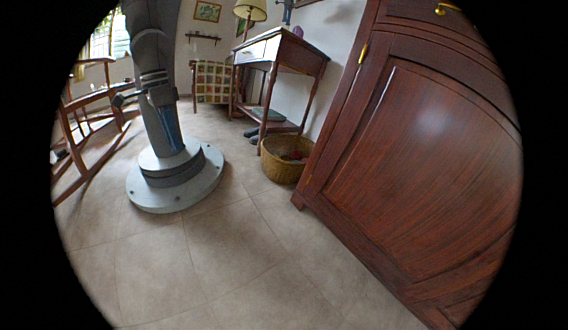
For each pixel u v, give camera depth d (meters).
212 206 0.444
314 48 0.486
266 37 0.436
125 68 0.807
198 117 1.143
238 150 0.810
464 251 0.086
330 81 0.665
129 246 0.194
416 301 0.152
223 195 0.503
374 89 0.212
